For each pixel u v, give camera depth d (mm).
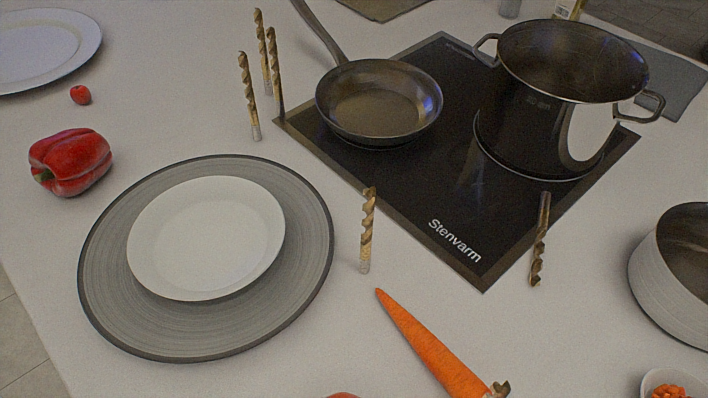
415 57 858
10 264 554
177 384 470
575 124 588
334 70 756
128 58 834
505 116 637
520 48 712
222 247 559
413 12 971
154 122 725
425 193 642
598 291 554
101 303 505
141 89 778
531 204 635
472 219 615
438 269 567
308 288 522
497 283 557
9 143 686
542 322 526
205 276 533
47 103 747
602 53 684
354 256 576
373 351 498
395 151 695
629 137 731
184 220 580
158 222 564
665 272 491
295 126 724
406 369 487
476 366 491
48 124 715
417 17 958
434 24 942
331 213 619
